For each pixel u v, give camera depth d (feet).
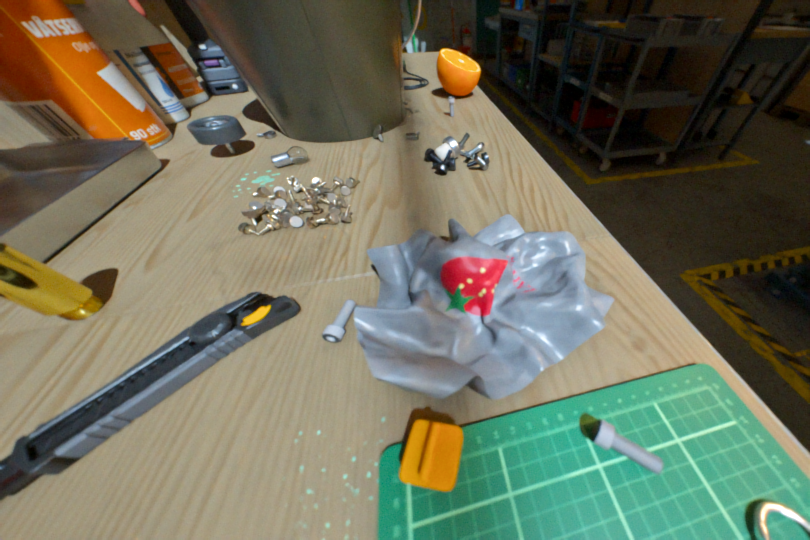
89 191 0.894
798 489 0.429
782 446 0.479
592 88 6.777
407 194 1.052
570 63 7.985
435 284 0.617
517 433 0.480
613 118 8.057
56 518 0.407
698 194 6.568
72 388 0.538
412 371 0.447
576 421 0.494
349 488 0.434
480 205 1.003
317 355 0.590
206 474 0.445
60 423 0.465
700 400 0.521
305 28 1.014
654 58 7.453
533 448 0.464
